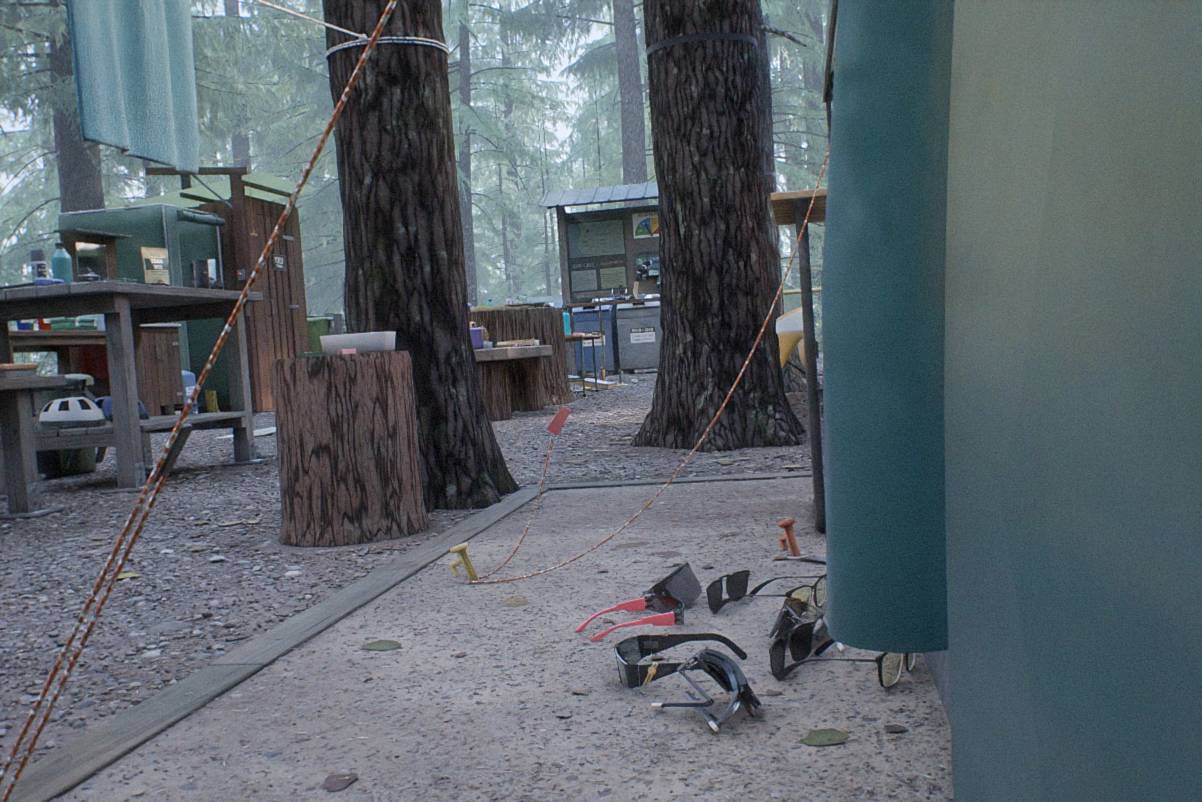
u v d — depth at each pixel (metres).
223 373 11.471
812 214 2.670
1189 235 0.323
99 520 3.561
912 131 0.639
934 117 0.640
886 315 0.644
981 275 0.560
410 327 3.244
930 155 0.640
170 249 10.475
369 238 3.247
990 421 0.549
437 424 3.269
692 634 1.525
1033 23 0.483
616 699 1.380
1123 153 0.372
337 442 2.715
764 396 4.462
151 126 2.067
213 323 11.453
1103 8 0.397
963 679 0.604
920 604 0.651
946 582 0.655
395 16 3.224
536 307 9.145
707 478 3.473
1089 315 0.412
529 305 8.905
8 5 16.603
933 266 0.643
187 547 2.870
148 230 10.435
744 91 4.499
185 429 0.760
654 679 1.397
